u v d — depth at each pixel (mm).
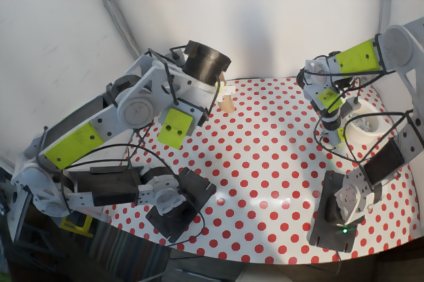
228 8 488
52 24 291
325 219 319
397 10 182
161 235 426
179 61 304
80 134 166
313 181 397
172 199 360
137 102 182
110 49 552
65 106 400
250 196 431
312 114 522
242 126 577
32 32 233
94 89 515
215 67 222
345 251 255
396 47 74
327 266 759
